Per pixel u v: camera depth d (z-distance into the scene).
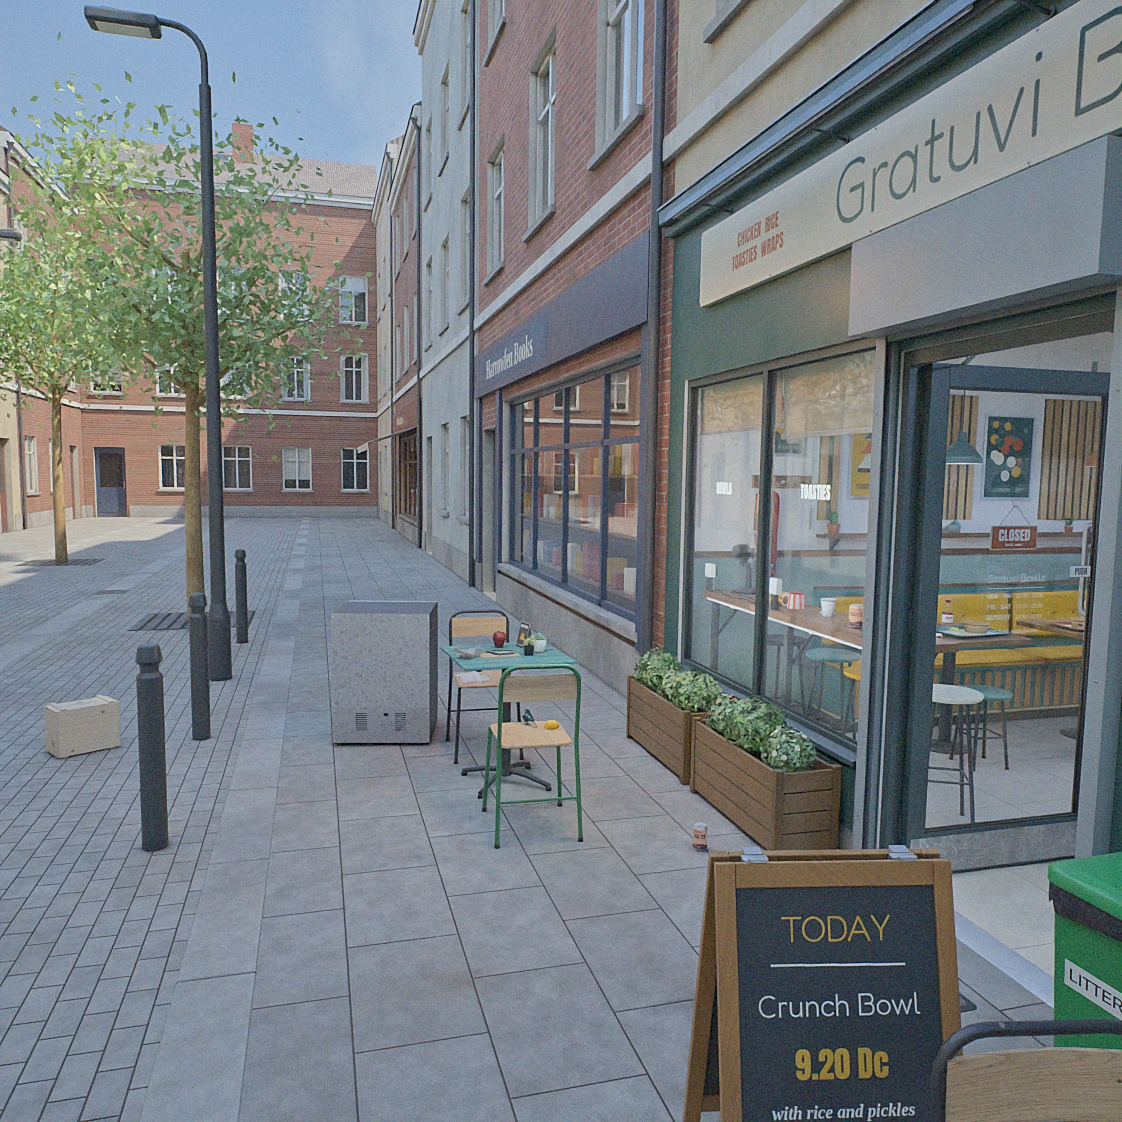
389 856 3.930
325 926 3.317
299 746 5.484
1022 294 2.745
